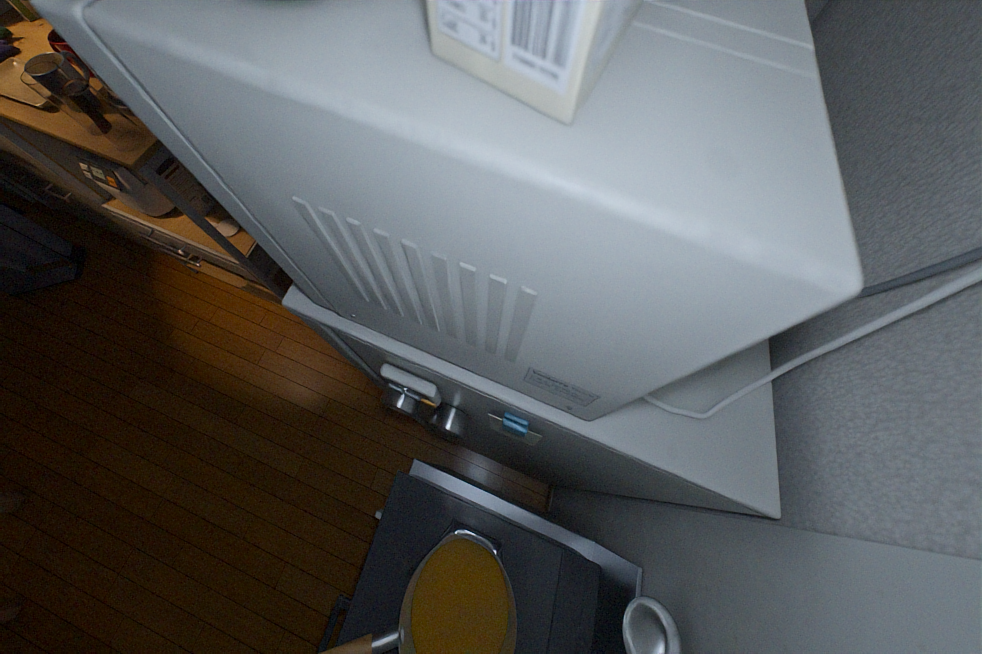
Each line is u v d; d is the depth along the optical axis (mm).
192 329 1509
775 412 367
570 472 627
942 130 277
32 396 1356
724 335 125
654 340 146
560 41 89
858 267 91
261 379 1440
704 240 94
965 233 244
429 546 570
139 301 1545
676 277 109
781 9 144
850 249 92
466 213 123
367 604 534
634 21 133
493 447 819
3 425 1308
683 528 464
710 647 366
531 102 106
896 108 322
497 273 150
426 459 1355
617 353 170
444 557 510
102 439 1310
